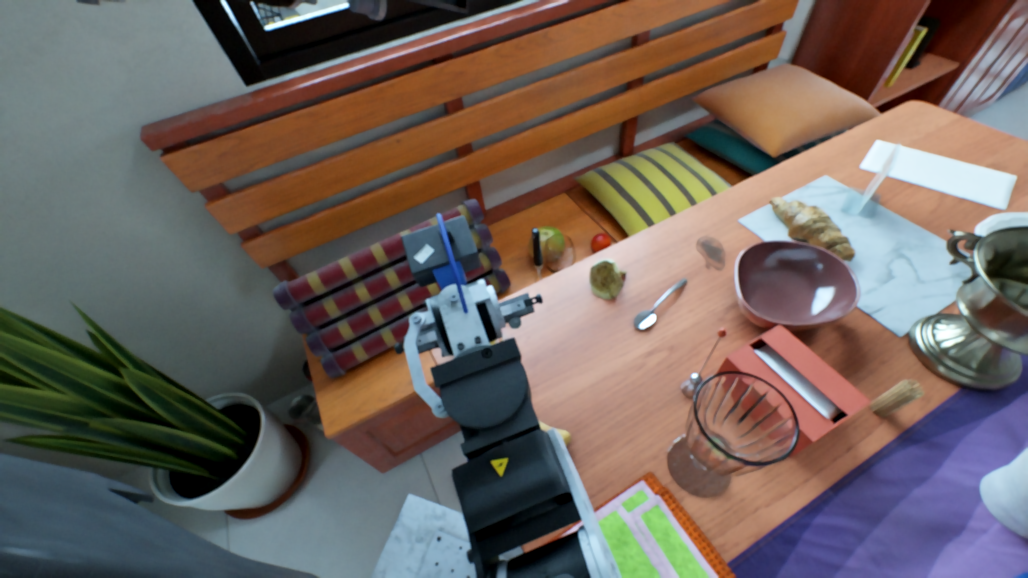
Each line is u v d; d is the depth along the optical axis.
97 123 0.734
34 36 0.632
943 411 0.501
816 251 0.601
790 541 0.437
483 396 0.284
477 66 0.939
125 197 0.830
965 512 0.437
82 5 0.634
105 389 0.786
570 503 0.264
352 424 0.916
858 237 0.678
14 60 0.639
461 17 0.917
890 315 0.585
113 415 0.827
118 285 0.940
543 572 0.243
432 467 1.262
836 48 1.387
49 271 0.856
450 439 1.310
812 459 0.485
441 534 0.716
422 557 0.707
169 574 0.102
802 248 0.609
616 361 0.589
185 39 0.714
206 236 0.958
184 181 0.818
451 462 1.265
